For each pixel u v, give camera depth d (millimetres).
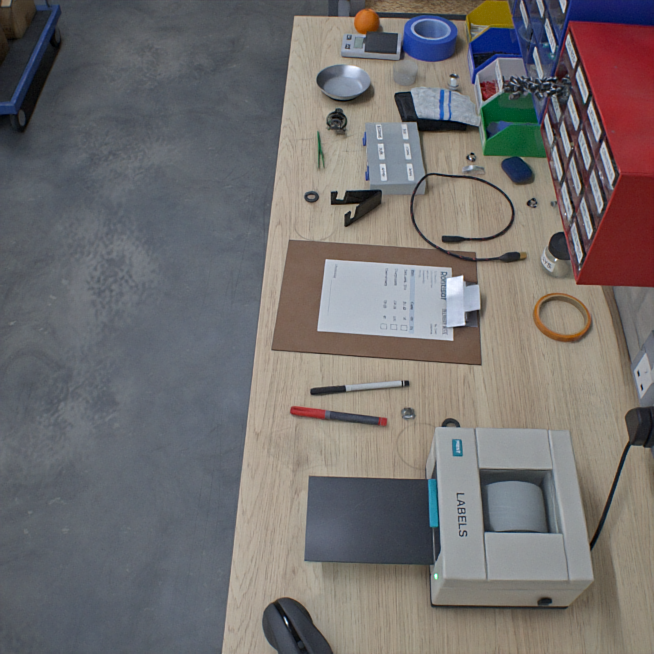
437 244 1236
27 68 2817
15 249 2451
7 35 2934
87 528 1861
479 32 1628
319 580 897
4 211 2563
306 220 1271
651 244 843
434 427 1026
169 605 1744
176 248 2448
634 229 825
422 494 910
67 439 2017
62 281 2364
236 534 933
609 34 927
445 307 1150
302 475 982
